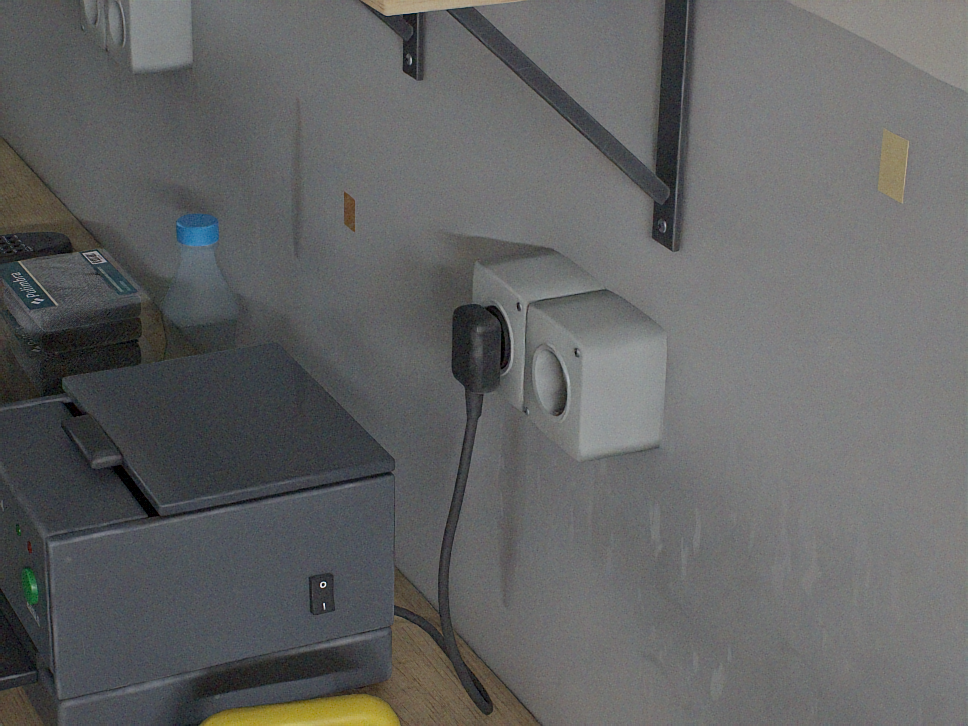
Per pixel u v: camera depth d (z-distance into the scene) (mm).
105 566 1482
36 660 1538
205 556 1512
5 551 1571
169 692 1539
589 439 1349
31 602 1509
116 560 1483
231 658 1551
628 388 1347
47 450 1574
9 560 1565
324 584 1554
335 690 1599
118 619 1501
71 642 1492
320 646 1580
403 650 1669
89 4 2097
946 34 1067
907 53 1096
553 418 1371
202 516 1499
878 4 1111
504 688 1626
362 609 1583
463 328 1408
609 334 1339
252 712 1434
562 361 1348
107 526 1479
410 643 1677
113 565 1484
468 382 1415
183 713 1550
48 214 2441
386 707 1455
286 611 1556
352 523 1553
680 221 1306
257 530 1522
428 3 1086
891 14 1103
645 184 1295
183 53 2018
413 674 1640
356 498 1546
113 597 1493
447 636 1494
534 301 1386
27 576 1506
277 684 1575
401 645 1675
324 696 1611
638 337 1339
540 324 1368
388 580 1583
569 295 1395
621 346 1335
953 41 1064
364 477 1549
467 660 1658
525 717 1593
